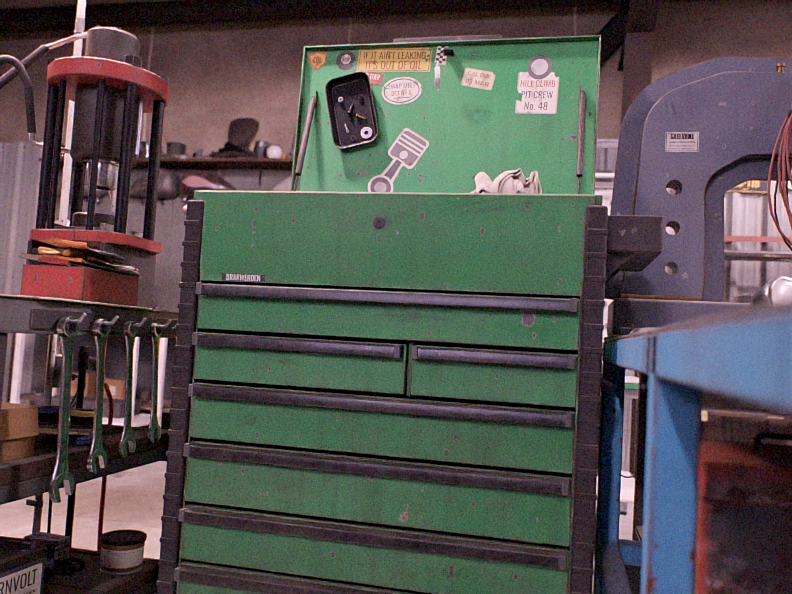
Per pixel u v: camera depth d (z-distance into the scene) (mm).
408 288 1445
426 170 2068
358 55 2166
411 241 1447
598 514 1681
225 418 1512
